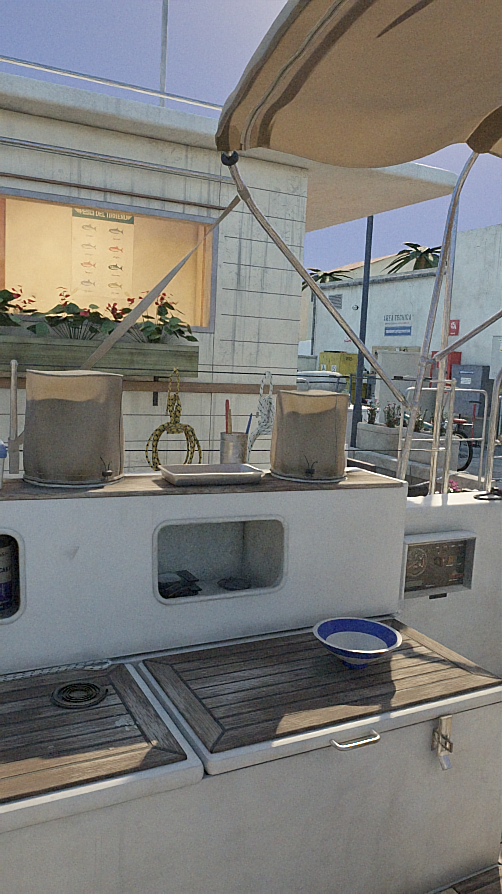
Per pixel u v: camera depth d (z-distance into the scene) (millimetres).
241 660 1502
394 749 1335
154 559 1522
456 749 1416
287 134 1816
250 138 1814
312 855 1277
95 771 1078
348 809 1302
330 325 17083
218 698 1329
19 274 4149
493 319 2486
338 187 3893
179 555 1834
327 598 1732
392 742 1330
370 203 4242
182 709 1281
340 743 1272
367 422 8003
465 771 1438
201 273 4579
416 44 1373
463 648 2333
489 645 2390
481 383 10029
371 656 1421
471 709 1423
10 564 1584
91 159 3051
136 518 1510
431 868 1431
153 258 4512
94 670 1420
